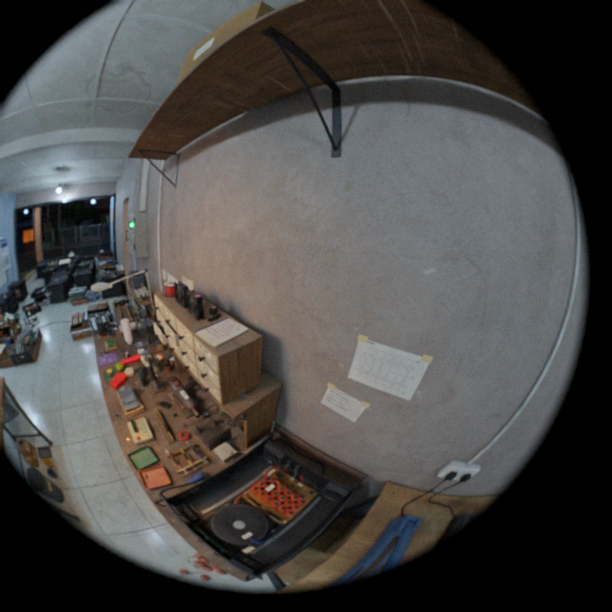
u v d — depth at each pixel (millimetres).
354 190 467
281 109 555
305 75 362
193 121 680
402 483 375
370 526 209
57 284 2795
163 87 1101
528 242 158
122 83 808
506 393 180
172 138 847
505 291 225
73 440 695
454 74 119
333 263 549
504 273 225
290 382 739
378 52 188
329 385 609
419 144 316
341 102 413
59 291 2855
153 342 1352
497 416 180
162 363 1224
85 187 4209
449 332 342
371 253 469
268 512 370
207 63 301
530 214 137
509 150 131
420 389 394
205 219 974
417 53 129
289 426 792
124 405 747
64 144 1174
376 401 492
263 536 225
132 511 373
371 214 450
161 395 948
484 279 269
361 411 529
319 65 305
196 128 760
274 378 774
